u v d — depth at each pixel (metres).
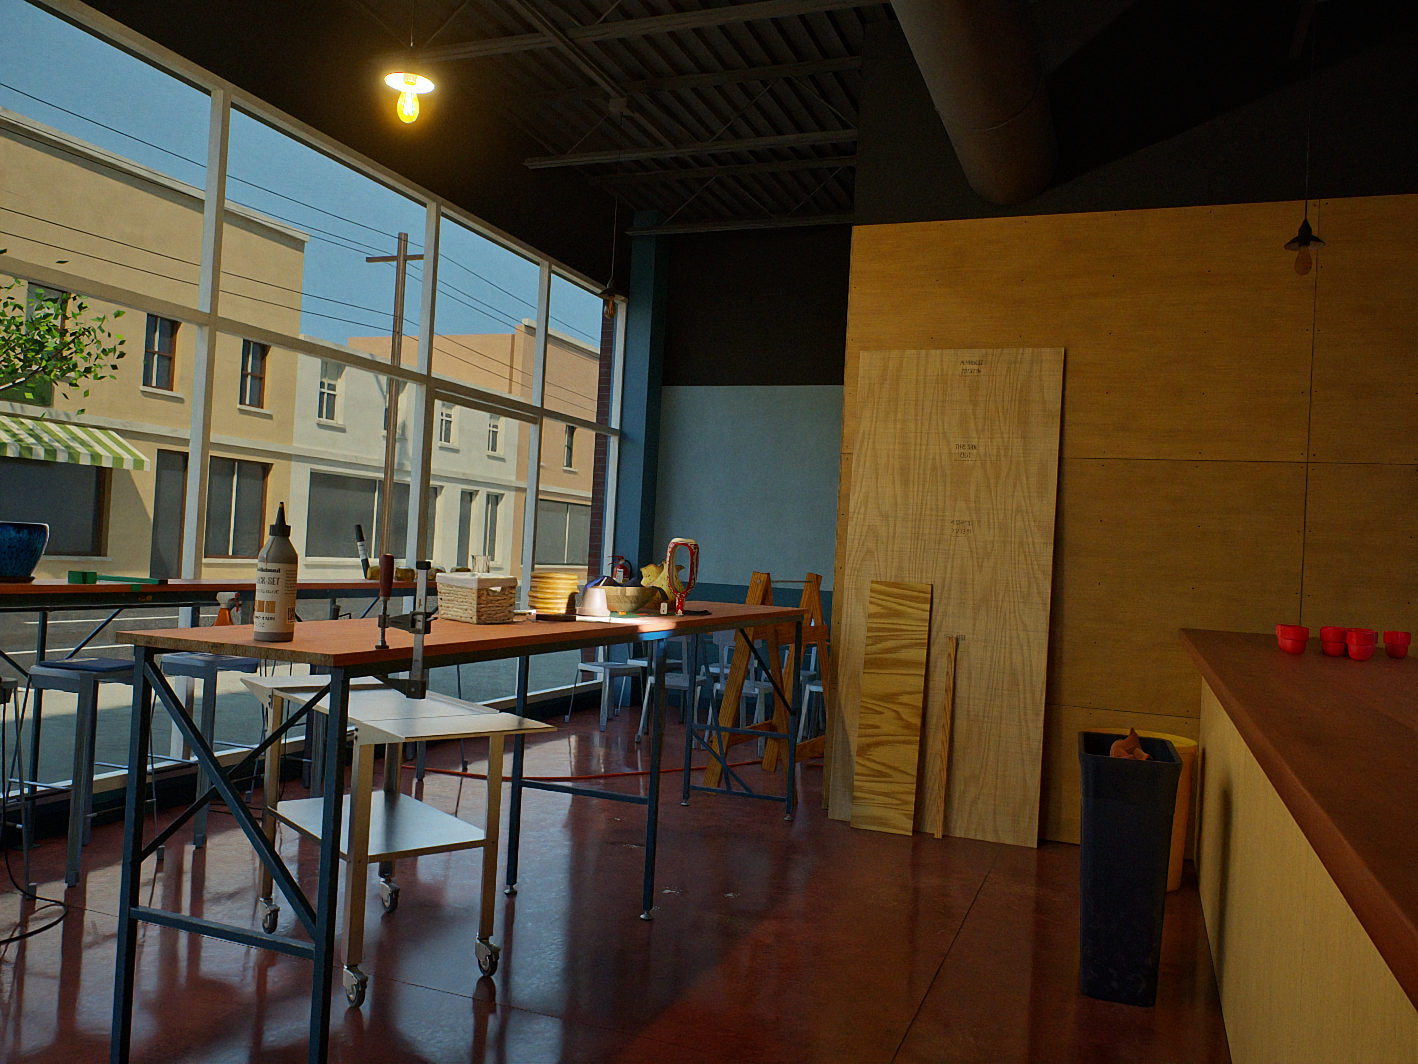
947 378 5.687
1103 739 3.929
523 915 3.948
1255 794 2.791
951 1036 3.127
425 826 3.493
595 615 4.019
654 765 3.979
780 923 4.013
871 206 5.896
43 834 4.566
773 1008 3.254
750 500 9.311
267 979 3.264
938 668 5.556
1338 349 5.078
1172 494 5.310
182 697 5.245
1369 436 5.021
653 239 9.387
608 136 7.859
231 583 4.986
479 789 5.910
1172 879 4.688
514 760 4.187
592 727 8.142
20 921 3.622
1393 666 3.402
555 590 4.099
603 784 6.204
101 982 3.179
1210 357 5.271
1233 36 5.286
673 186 8.884
